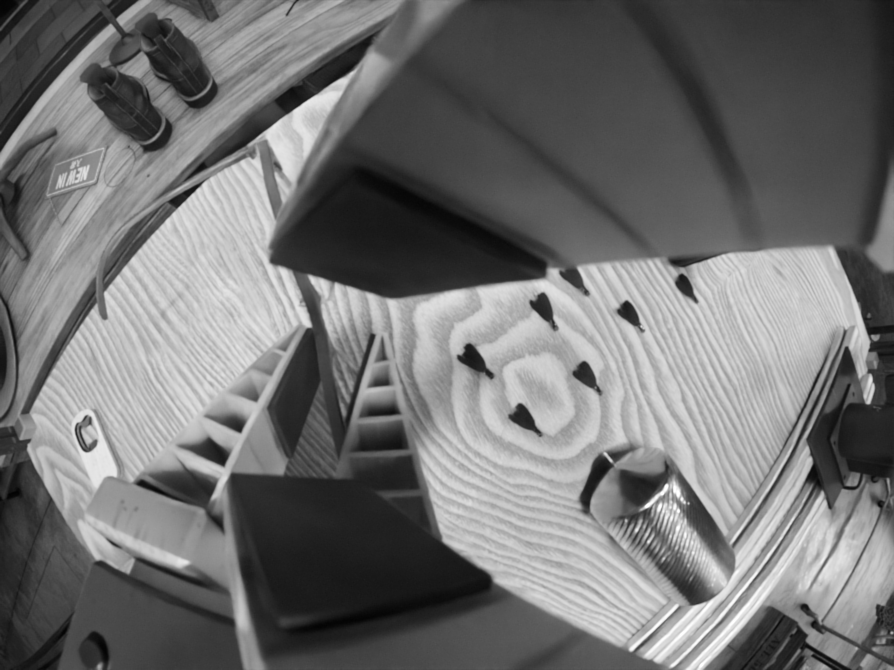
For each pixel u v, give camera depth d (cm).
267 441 7.9
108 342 21.5
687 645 24.4
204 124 51.4
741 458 26.8
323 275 5.0
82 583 76.2
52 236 45.9
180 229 22.9
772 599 108.3
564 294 25.7
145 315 22.2
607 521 20.2
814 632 112.9
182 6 51.7
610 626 24.3
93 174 47.4
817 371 29.0
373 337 10.2
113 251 48.4
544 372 25.1
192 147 50.9
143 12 50.7
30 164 45.1
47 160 46.0
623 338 26.0
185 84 44.0
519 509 24.3
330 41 55.1
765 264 28.7
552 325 24.9
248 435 7.0
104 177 48.2
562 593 24.1
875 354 29.4
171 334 22.4
